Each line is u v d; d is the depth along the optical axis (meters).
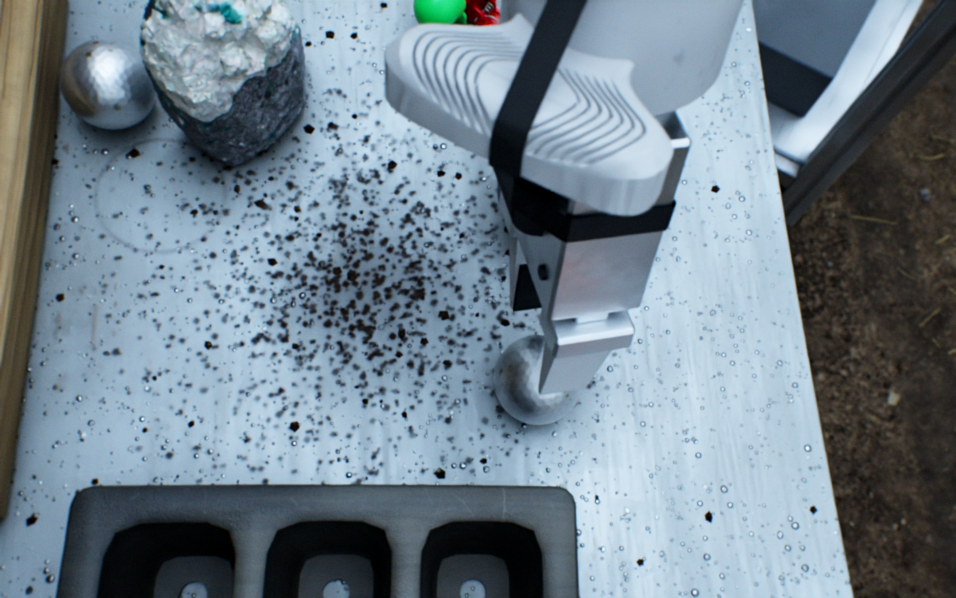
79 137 0.546
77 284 0.522
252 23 0.471
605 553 0.502
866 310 1.485
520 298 0.487
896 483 1.411
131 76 0.519
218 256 0.532
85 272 0.525
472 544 0.486
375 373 0.520
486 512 0.442
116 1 0.572
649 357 0.534
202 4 0.456
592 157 0.291
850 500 1.399
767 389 0.534
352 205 0.547
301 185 0.548
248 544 0.431
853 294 1.489
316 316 0.527
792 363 0.539
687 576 0.502
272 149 0.553
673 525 0.509
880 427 1.434
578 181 0.296
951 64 1.619
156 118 0.553
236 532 0.432
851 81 1.422
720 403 0.529
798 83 1.342
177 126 0.553
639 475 0.515
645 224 0.371
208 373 0.514
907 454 1.425
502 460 0.512
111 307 0.520
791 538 0.511
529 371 0.484
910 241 1.524
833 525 0.515
